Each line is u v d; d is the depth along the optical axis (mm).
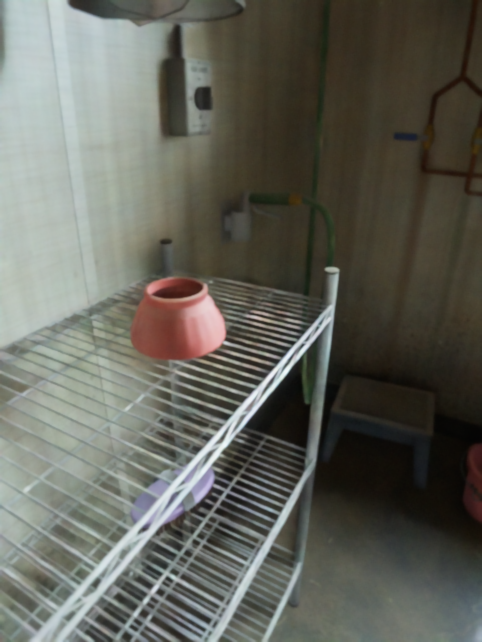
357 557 1396
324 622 1211
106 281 872
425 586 1304
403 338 1862
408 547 1427
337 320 1980
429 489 1650
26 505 809
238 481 1686
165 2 610
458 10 1334
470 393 1811
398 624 1203
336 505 1585
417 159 1568
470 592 1282
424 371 1873
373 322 1900
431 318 1770
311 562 1381
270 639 1169
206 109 914
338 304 1947
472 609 1235
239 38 1087
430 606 1247
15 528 796
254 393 570
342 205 1766
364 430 1683
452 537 1458
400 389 1817
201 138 1044
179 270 984
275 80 1306
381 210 1700
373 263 1799
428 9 1371
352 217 1766
